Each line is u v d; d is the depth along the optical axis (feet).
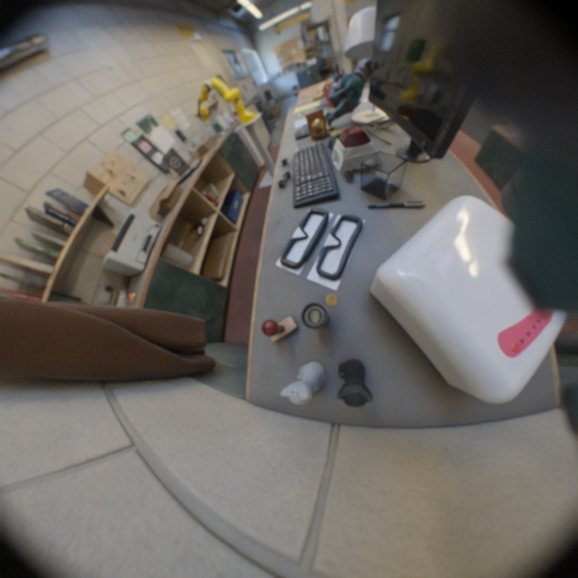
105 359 0.567
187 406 0.712
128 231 2.338
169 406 0.656
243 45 7.060
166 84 2.987
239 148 5.469
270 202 1.476
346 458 0.423
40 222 1.133
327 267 1.000
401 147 1.071
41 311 0.320
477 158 2.990
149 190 3.581
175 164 3.795
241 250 5.845
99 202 2.121
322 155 1.337
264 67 11.513
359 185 1.125
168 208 3.240
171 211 3.246
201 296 3.968
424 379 0.584
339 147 1.115
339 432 0.607
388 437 0.510
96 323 0.563
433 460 0.308
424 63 0.301
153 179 3.644
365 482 0.297
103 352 0.562
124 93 1.936
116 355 0.625
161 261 2.881
